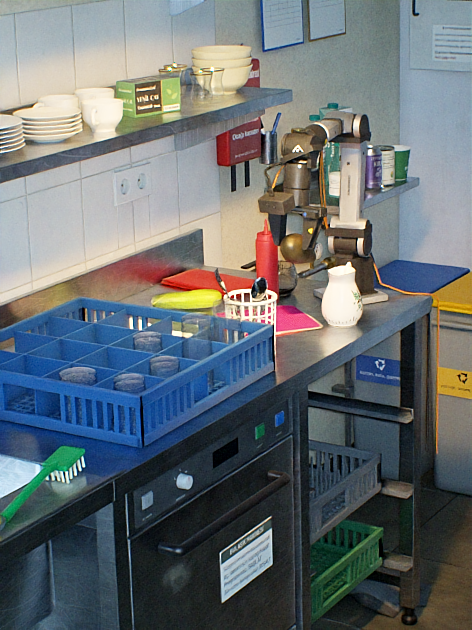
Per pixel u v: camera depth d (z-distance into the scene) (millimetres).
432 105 4867
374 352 4712
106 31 3537
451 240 4952
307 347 3289
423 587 4074
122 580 2709
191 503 2897
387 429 4767
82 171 3527
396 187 4361
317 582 3552
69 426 2813
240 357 3022
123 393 2730
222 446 2968
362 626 3893
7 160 2894
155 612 2836
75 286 3526
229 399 2980
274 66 4215
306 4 4324
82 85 3486
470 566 4209
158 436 2781
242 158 4045
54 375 2896
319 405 3836
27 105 3307
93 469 2649
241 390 3029
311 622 3552
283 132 4304
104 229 3629
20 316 3367
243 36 4057
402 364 3704
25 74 3309
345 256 3600
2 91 3251
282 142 3295
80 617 2842
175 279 3820
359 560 3736
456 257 4958
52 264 3475
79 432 2804
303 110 4387
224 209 4086
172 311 3232
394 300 3625
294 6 4231
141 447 2738
